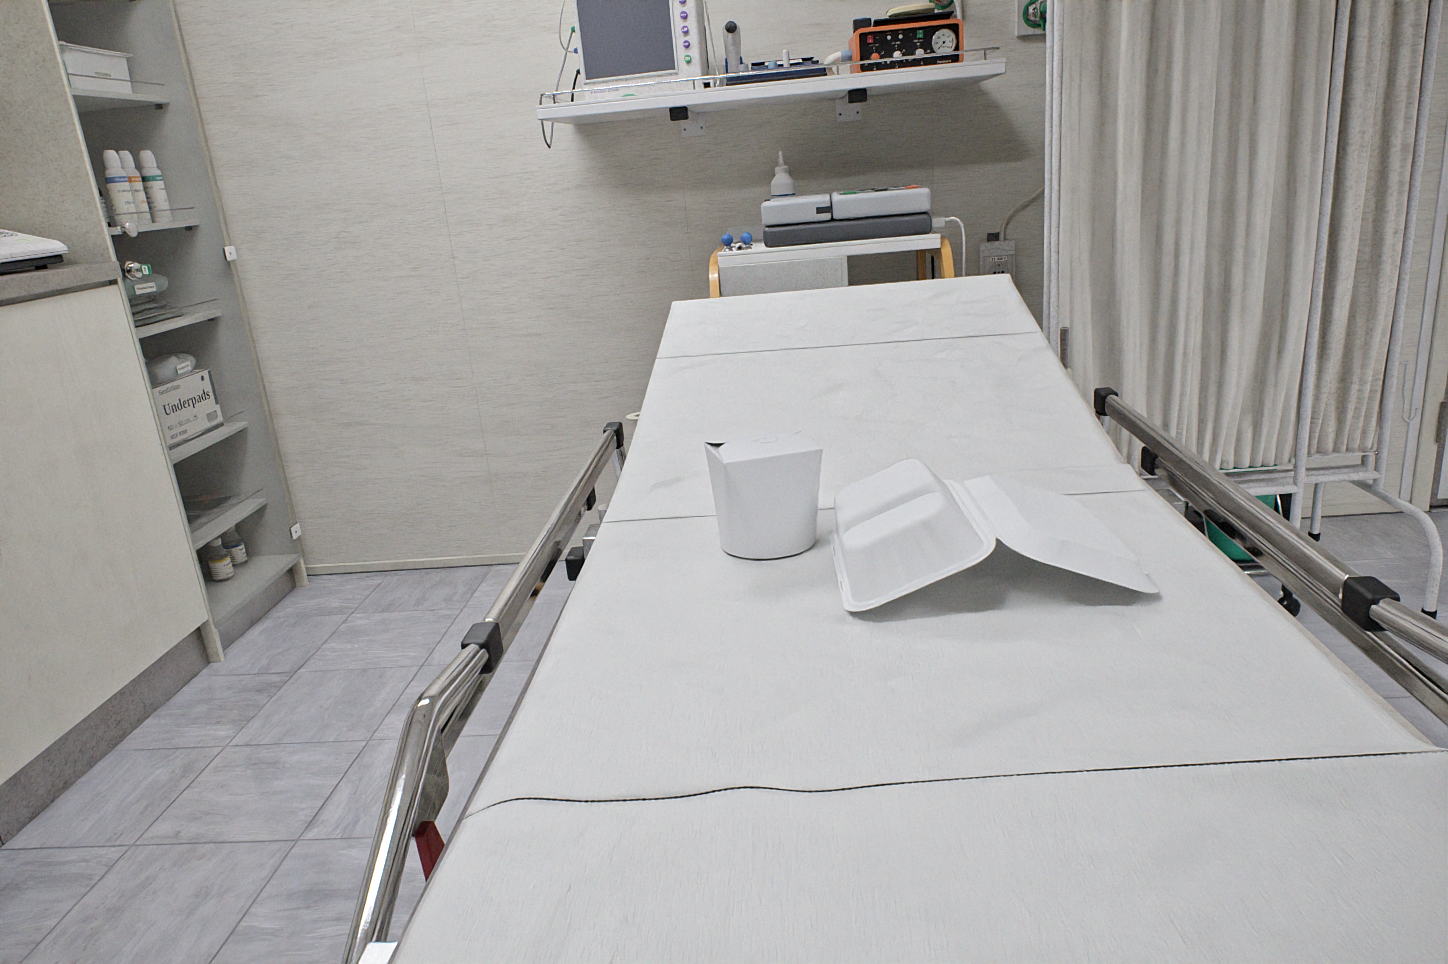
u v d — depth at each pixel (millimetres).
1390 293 1939
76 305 1967
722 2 2328
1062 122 1823
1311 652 694
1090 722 636
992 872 511
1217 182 1872
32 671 1798
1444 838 508
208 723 2094
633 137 2436
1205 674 679
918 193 1972
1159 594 800
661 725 675
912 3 2301
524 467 2725
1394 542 2419
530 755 651
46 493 1858
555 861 553
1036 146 2379
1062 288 1913
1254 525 983
